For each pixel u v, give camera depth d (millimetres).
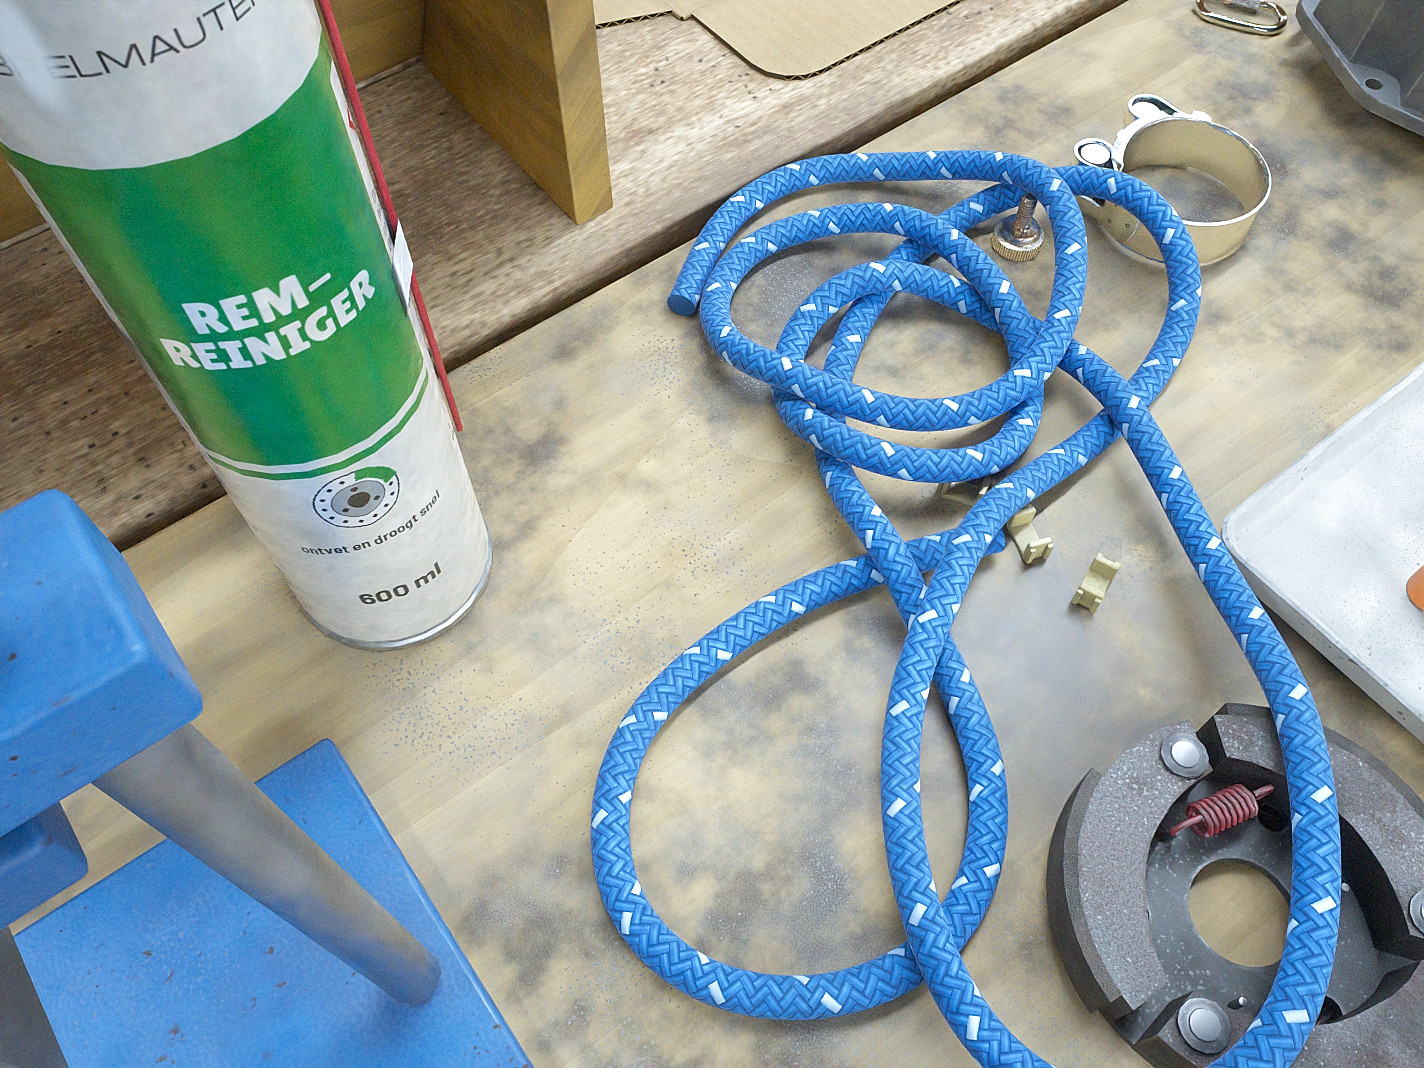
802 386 386
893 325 430
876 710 351
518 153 468
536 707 352
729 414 409
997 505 362
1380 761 315
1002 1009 307
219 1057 293
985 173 441
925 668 332
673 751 345
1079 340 426
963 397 385
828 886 324
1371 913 308
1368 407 389
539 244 452
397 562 323
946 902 313
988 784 327
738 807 336
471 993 301
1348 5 465
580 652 362
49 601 126
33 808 129
